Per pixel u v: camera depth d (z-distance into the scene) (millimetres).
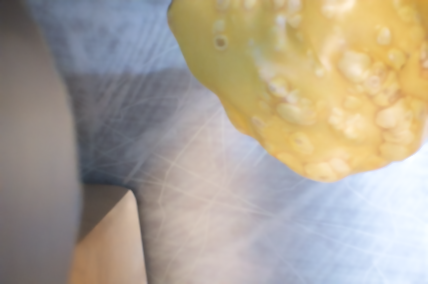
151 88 308
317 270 313
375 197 298
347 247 307
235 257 320
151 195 321
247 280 321
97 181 325
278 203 308
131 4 300
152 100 309
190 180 315
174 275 329
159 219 323
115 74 309
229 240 318
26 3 310
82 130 320
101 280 301
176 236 324
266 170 306
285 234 312
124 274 315
